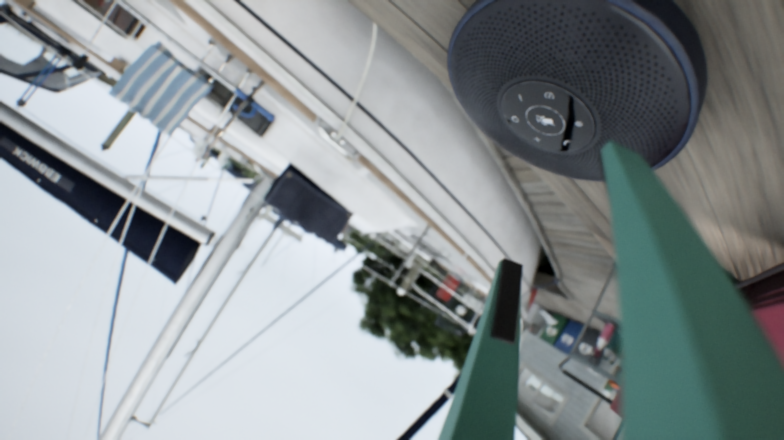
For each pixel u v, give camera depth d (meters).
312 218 1.736
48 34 1.833
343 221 1.838
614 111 0.101
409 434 3.920
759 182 0.109
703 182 0.133
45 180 2.150
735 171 0.114
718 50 0.080
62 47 2.149
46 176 2.144
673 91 0.082
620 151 0.056
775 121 0.085
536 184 1.979
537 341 7.637
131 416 2.568
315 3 1.451
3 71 2.157
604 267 2.532
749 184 0.114
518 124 0.144
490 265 2.820
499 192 2.648
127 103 1.159
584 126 0.116
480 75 0.131
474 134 2.334
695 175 0.133
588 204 0.231
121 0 1.104
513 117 0.141
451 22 0.147
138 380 2.583
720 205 0.137
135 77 1.162
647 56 0.078
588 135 0.119
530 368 7.258
